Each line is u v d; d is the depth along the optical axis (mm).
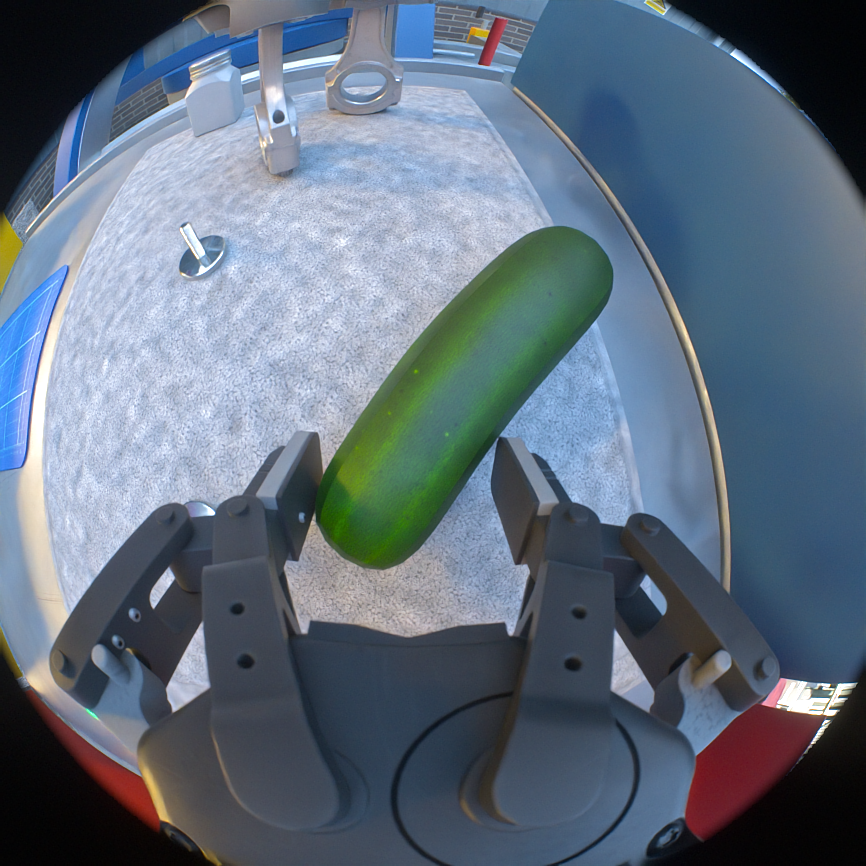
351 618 115
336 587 117
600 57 104
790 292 86
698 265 149
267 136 106
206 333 124
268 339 129
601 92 138
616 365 164
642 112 118
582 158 207
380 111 175
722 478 165
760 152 52
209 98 107
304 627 111
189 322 123
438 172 165
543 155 199
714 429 169
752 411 135
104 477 101
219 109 126
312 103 169
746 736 53
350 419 130
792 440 105
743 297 123
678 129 101
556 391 148
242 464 118
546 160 197
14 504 69
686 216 141
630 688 128
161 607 51
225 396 121
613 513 143
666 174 137
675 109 90
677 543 59
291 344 130
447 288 148
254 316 129
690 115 82
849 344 50
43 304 95
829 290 55
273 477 76
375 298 141
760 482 132
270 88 77
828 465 77
